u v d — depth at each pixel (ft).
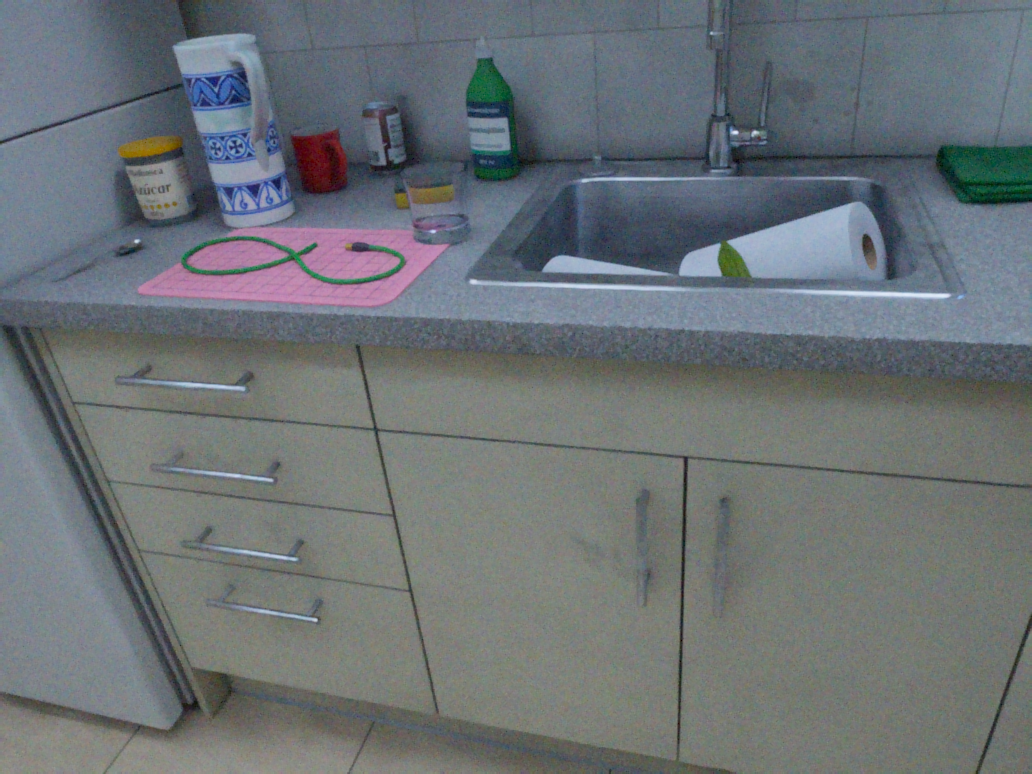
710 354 2.548
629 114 4.187
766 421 2.768
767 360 2.504
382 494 3.478
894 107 3.828
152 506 3.974
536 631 3.669
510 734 4.512
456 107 4.422
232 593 4.173
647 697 3.698
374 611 3.922
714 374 2.728
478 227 3.557
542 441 3.083
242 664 4.507
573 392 2.926
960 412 2.556
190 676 4.736
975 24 3.564
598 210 4.102
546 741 4.452
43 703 5.149
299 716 4.897
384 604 3.871
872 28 3.683
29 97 3.529
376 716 4.793
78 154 3.809
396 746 4.656
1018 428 2.530
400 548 3.634
